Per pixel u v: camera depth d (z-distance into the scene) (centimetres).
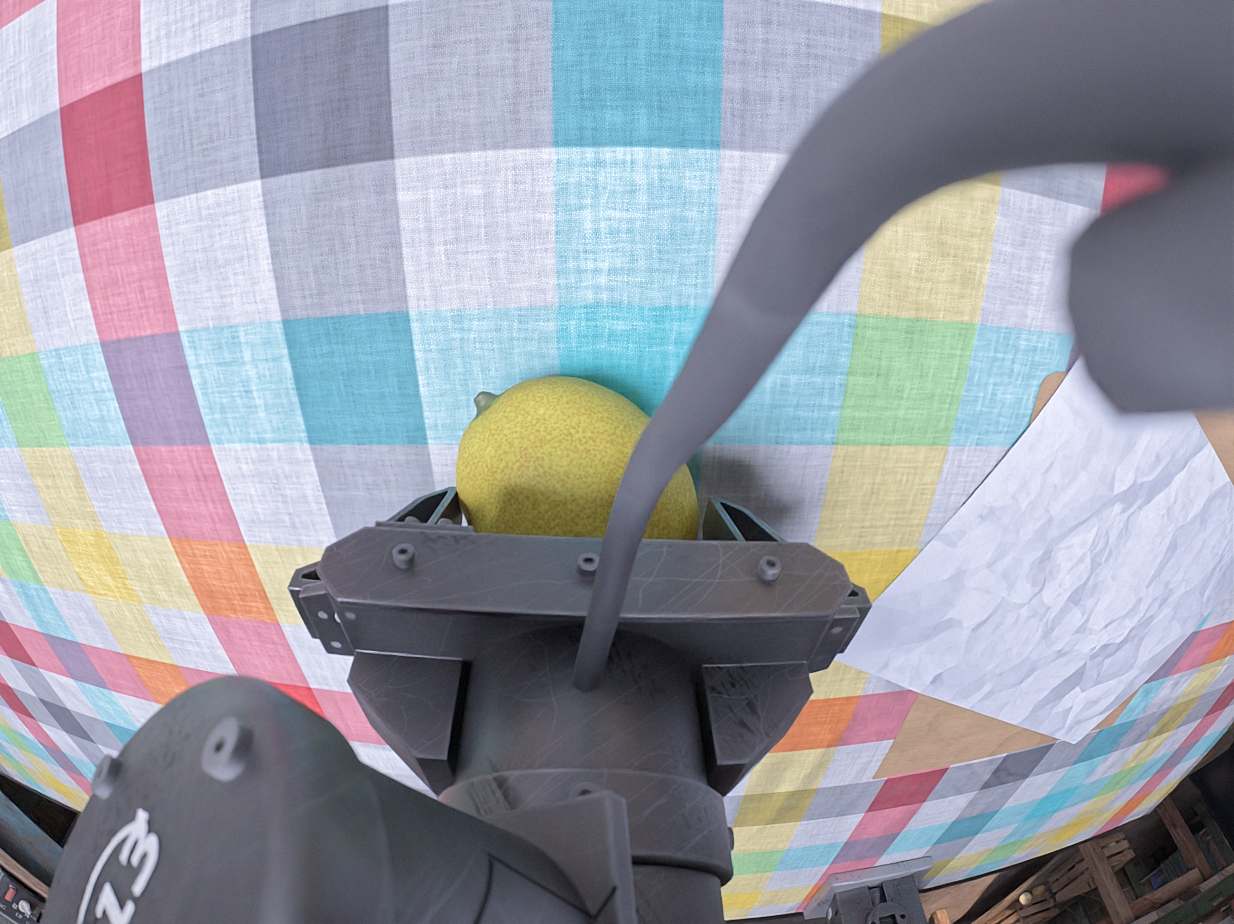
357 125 16.6
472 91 16.3
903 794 37.6
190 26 14.1
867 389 21.5
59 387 20.8
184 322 19.7
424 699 11.9
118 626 29.0
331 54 15.3
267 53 15.0
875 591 26.6
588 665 10.6
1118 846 177.2
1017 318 19.9
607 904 6.0
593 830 6.9
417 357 20.8
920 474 23.4
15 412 21.3
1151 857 305.7
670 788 9.4
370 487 23.6
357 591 10.3
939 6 14.4
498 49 15.7
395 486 23.5
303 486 23.5
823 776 35.2
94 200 16.8
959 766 36.1
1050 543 25.3
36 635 30.6
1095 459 22.9
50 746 40.7
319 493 23.7
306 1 14.3
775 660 13.4
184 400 21.4
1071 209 17.6
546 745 9.9
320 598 13.5
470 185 17.9
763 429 22.4
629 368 21.1
